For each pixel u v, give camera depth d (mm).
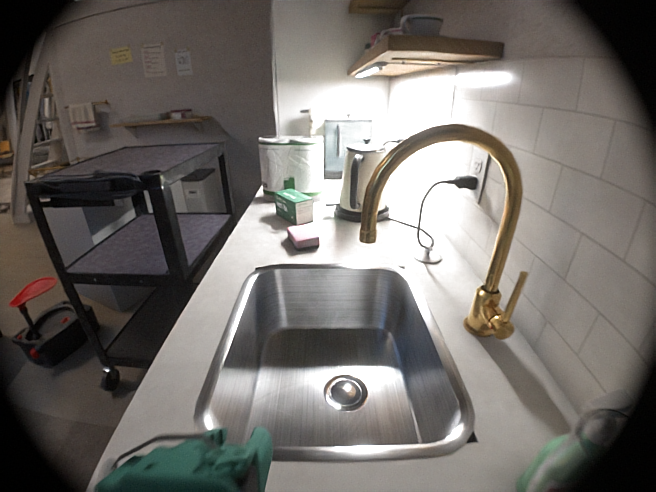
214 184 2917
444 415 436
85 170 1076
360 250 790
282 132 1665
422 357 549
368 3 1198
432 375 497
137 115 2524
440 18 633
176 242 1045
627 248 302
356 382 631
